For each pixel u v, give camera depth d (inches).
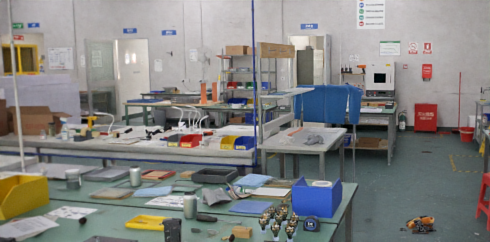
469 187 212.36
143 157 168.96
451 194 201.52
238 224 81.86
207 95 390.63
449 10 359.68
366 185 216.69
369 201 192.20
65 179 112.18
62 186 105.87
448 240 150.07
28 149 180.73
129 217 85.17
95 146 172.41
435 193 203.19
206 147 166.12
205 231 78.42
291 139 161.92
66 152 176.61
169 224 73.50
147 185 107.17
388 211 179.40
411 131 378.45
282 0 388.36
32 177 93.40
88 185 106.89
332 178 229.65
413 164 259.65
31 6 445.89
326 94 205.50
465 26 358.74
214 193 92.23
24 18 449.79
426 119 367.04
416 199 194.63
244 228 76.15
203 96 307.13
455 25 360.31
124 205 92.55
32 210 88.54
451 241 149.21
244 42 401.30
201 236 76.17
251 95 406.94
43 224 80.76
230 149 161.81
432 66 368.79
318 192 84.82
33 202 89.27
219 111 280.78
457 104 368.70
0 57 466.59
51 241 73.31
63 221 82.64
